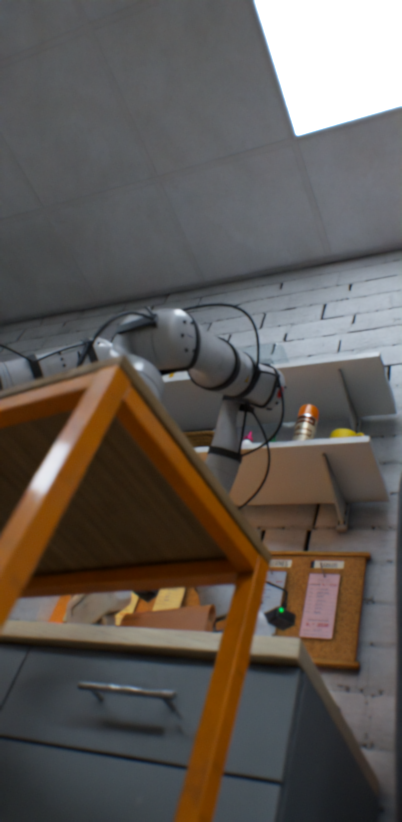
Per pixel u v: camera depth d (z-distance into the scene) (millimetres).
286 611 1285
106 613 1247
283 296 2710
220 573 780
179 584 820
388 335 2259
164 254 2980
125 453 716
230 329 2668
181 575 810
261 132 2496
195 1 2262
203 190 2718
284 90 2368
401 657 822
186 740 938
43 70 2570
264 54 2313
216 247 2881
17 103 2691
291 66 2309
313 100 2363
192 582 808
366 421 1981
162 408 669
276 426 2117
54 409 659
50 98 2638
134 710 1003
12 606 467
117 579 863
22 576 480
